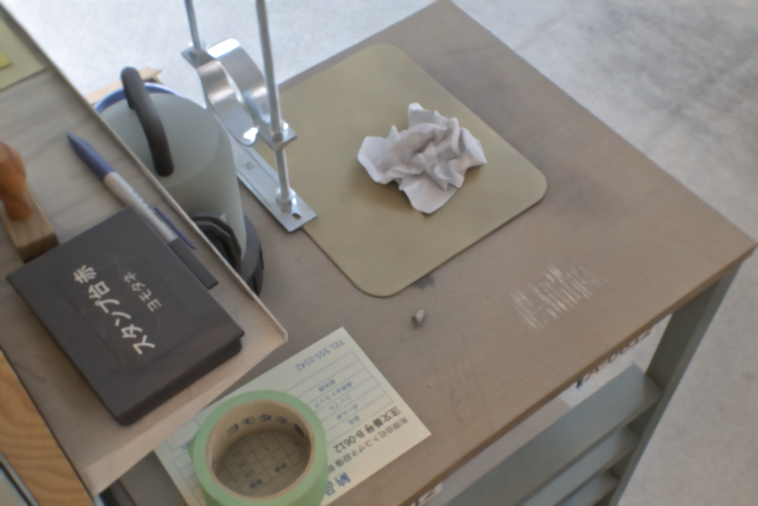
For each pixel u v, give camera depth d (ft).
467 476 4.286
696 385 5.896
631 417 3.667
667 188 3.179
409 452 2.639
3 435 1.389
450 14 3.664
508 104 3.397
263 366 2.790
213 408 2.709
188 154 2.417
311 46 7.600
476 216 3.095
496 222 3.081
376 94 3.405
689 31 7.642
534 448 3.546
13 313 1.796
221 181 2.464
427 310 2.903
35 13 7.812
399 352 2.819
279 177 2.988
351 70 3.472
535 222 3.097
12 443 1.415
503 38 7.631
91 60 7.517
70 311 1.725
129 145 2.424
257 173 3.192
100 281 1.759
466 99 3.411
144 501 2.558
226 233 2.472
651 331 3.043
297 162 3.230
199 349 1.678
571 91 7.299
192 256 1.795
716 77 7.358
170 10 7.837
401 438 2.658
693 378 5.923
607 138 3.305
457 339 2.845
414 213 3.104
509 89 3.439
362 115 3.348
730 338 6.080
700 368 5.962
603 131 3.324
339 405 2.717
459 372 2.782
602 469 3.965
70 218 1.920
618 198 3.155
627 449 4.010
